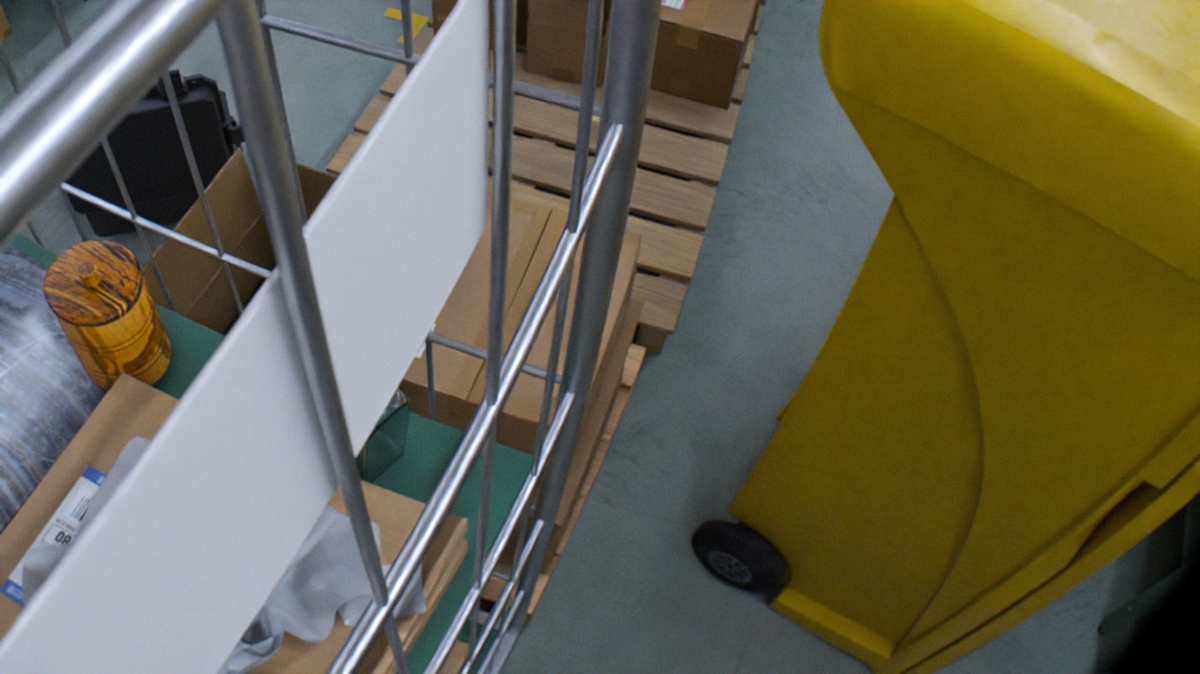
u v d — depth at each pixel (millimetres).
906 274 824
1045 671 952
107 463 716
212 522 159
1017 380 717
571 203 415
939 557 922
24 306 920
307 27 569
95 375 810
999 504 782
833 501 1068
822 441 1038
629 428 1664
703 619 1302
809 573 1188
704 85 2180
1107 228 570
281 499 188
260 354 162
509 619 993
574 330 611
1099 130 553
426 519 320
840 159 2134
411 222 220
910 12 674
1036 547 743
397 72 2426
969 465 830
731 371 1726
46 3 3003
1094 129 557
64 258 794
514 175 2112
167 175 2037
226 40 123
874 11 704
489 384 347
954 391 818
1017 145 629
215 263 1703
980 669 1025
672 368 1759
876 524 1009
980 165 684
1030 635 1035
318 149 2381
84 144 93
